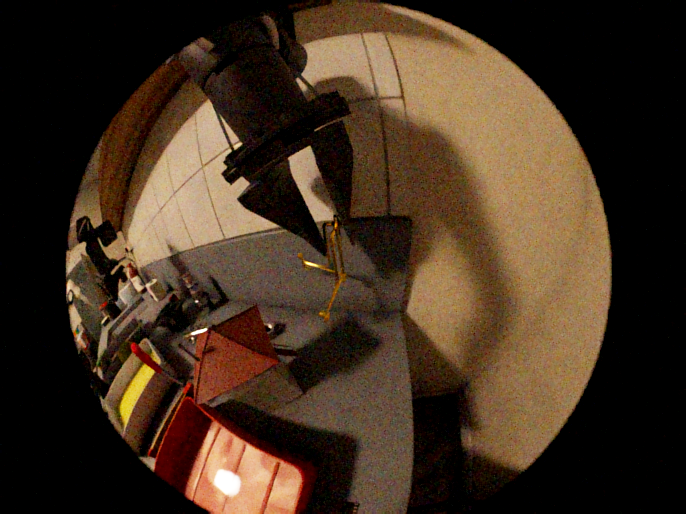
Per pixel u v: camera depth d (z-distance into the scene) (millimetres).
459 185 133
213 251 242
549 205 81
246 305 305
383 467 62
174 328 231
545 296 162
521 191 100
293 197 98
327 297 247
